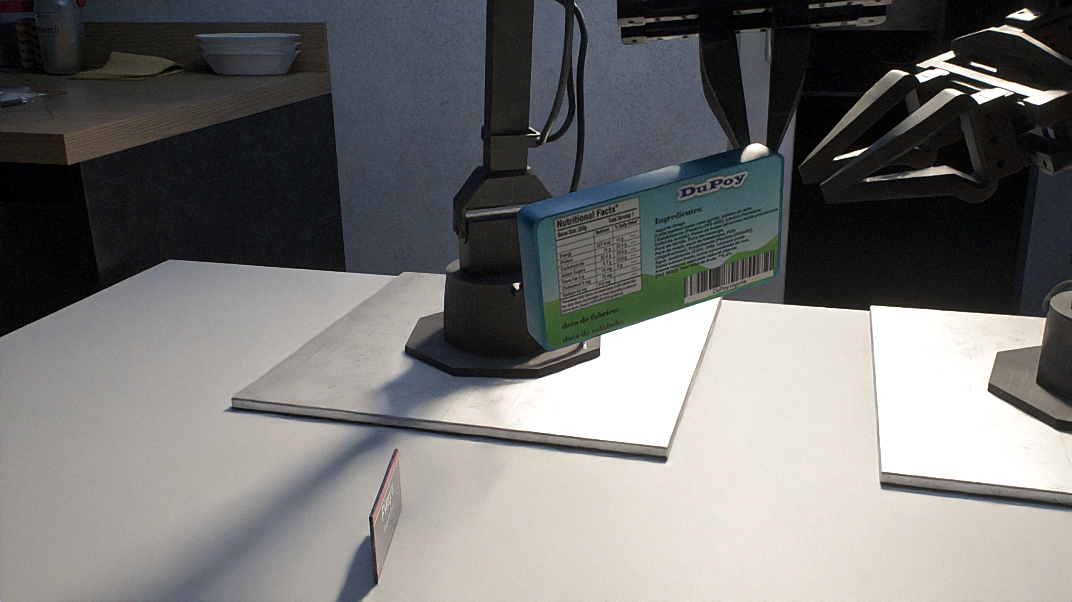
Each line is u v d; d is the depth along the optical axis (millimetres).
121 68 1931
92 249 1363
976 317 1146
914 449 848
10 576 714
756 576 700
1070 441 857
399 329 1141
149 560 731
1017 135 487
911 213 4466
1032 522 759
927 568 705
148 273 1397
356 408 944
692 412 949
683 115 1774
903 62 6730
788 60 551
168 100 1577
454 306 1052
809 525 760
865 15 578
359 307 1214
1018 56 503
